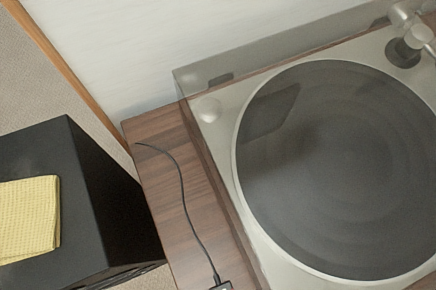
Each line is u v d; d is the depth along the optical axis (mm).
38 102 1304
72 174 371
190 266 442
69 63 401
